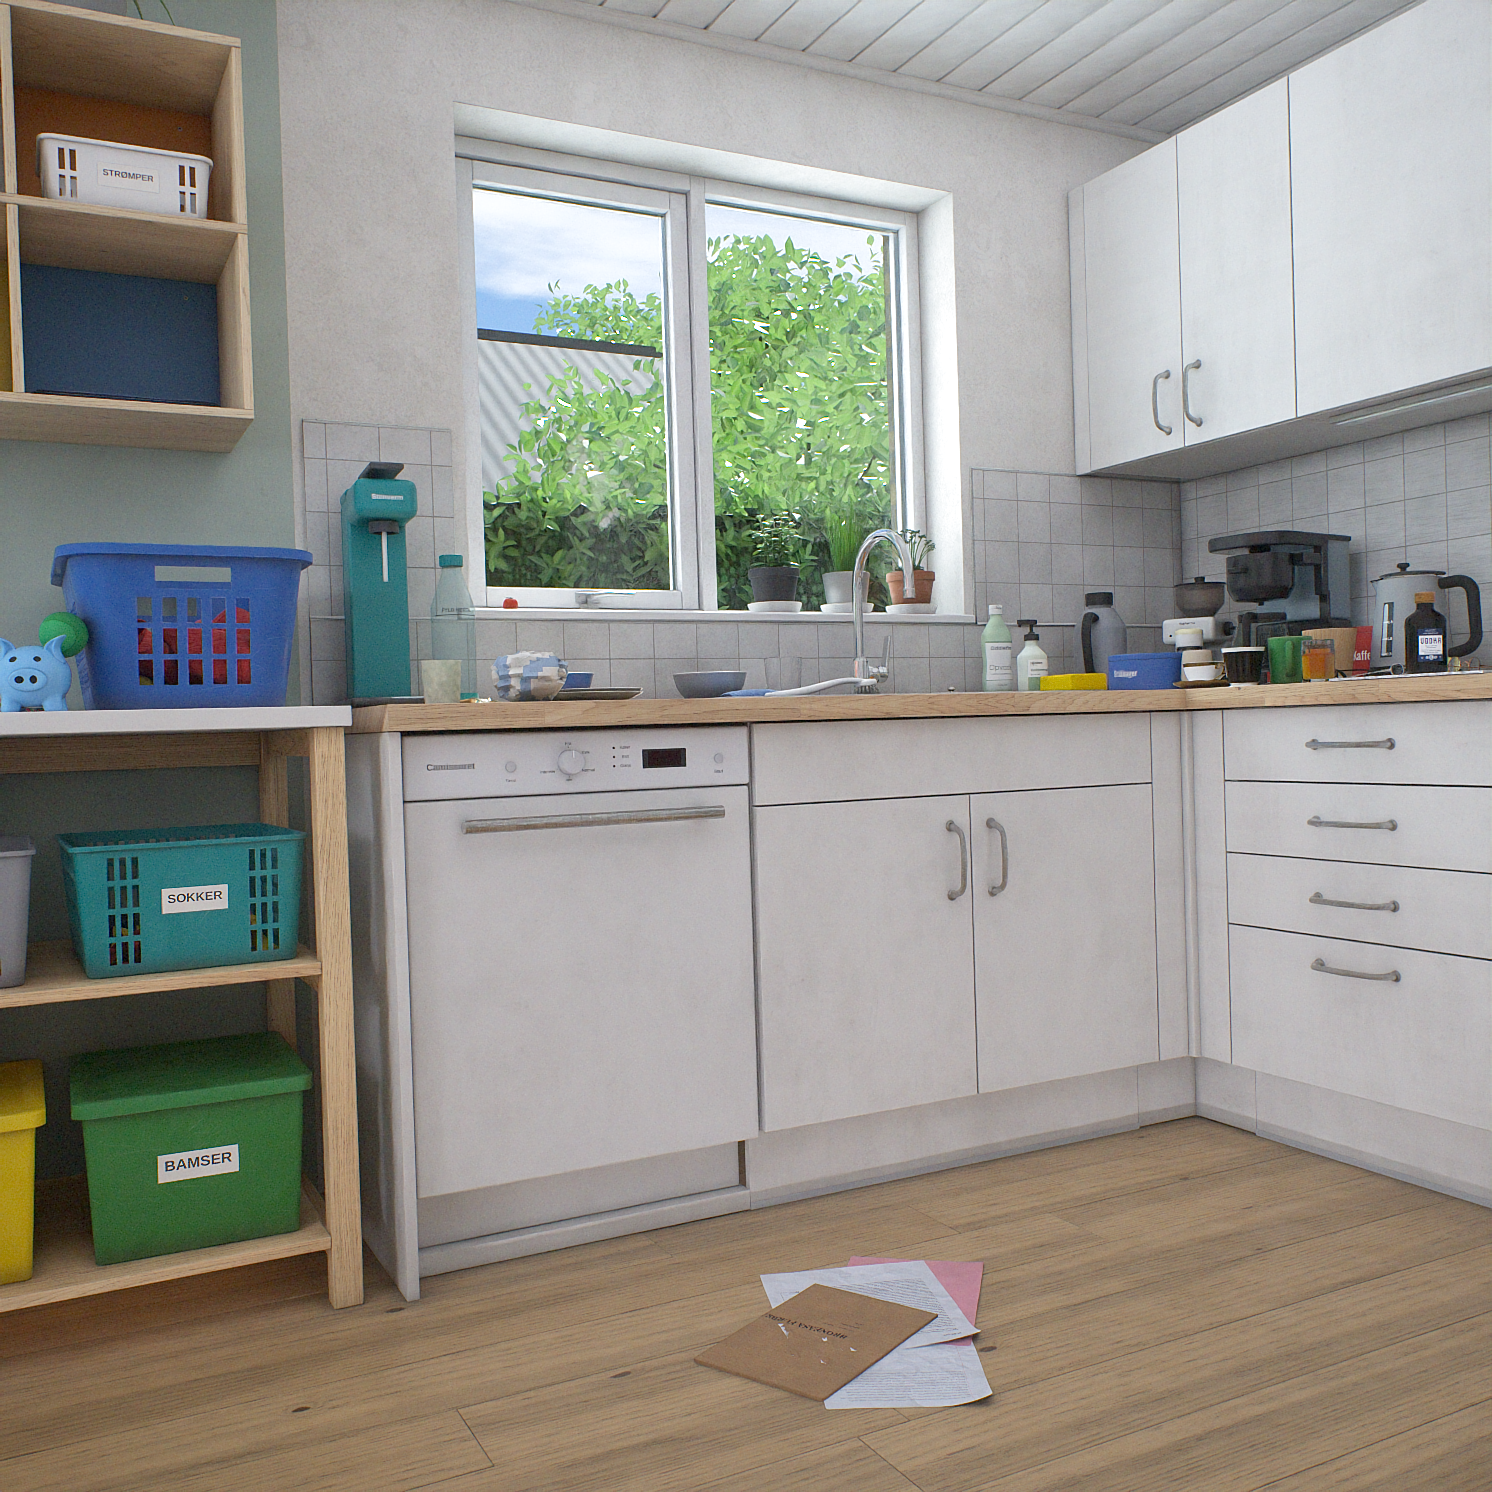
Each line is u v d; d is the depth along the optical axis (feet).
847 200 10.914
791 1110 7.952
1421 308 8.529
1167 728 9.269
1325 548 9.943
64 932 7.968
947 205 10.876
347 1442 5.535
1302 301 9.308
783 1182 8.171
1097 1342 6.218
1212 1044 9.237
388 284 8.819
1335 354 9.091
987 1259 7.216
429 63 8.941
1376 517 10.163
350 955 6.862
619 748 7.492
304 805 8.578
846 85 10.377
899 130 10.592
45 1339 6.593
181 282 8.222
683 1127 7.677
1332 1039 8.384
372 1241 7.571
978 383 10.928
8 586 7.841
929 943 8.390
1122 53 10.302
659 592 10.238
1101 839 9.007
